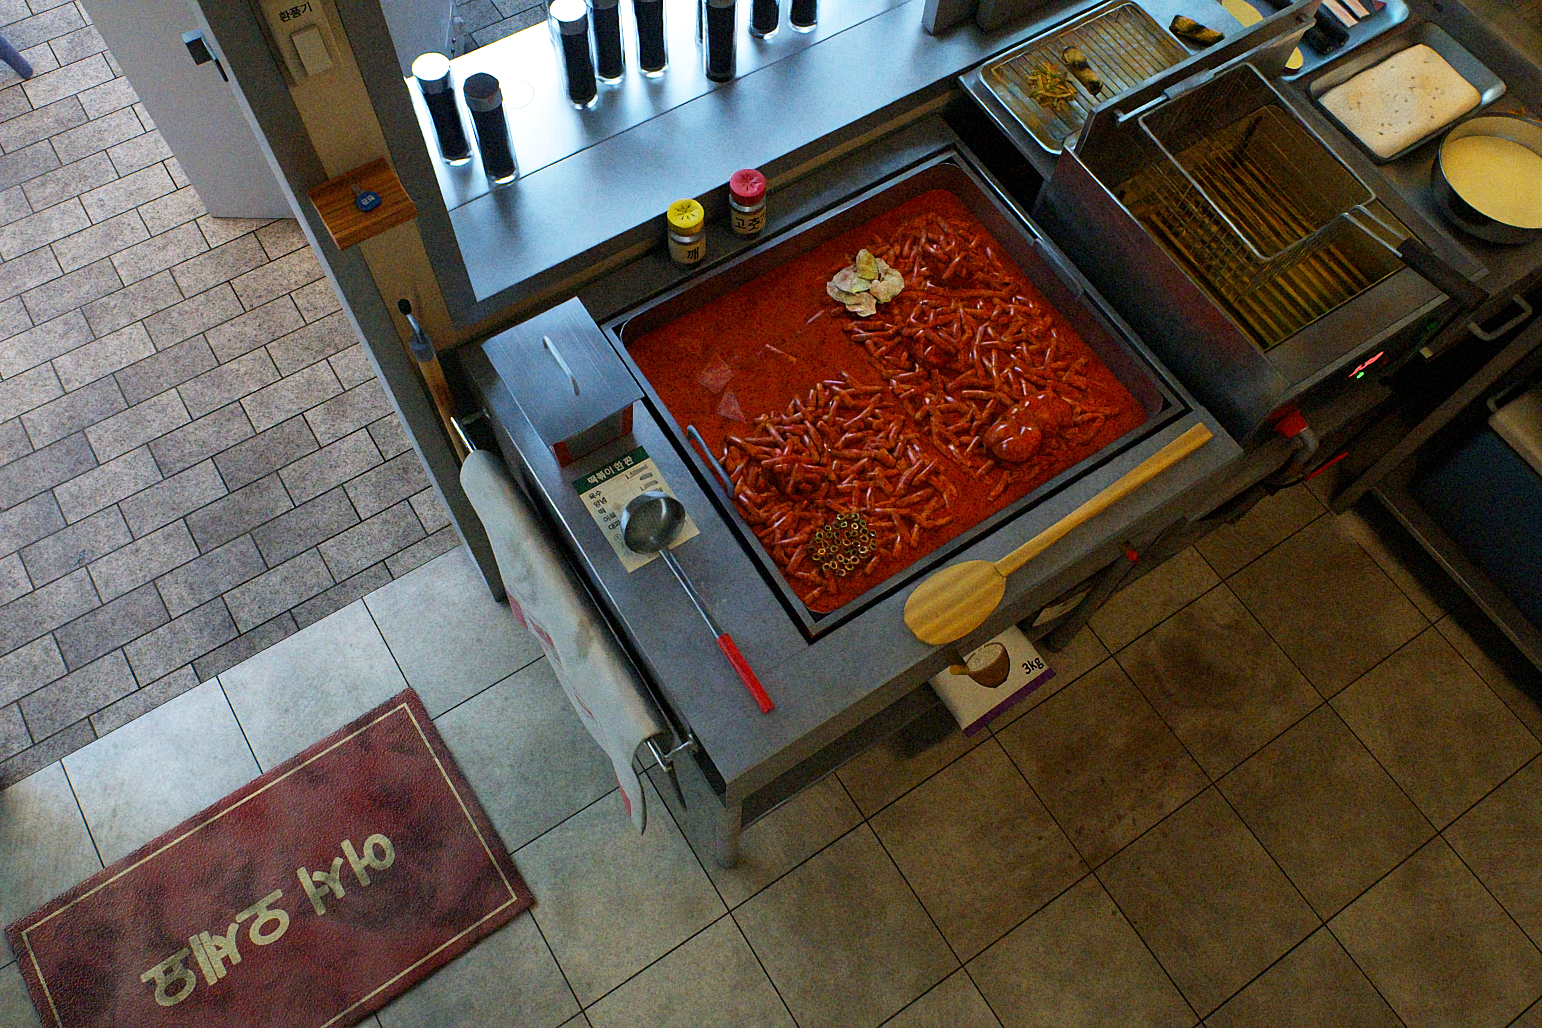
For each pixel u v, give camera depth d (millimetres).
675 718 1497
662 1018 2036
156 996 2016
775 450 1576
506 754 2218
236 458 2458
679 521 1480
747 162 1667
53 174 2750
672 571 1475
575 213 1618
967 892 2143
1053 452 1626
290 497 2425
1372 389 1922
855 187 1743
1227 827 2210
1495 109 1855
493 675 2282
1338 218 1475
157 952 2045
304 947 2057
